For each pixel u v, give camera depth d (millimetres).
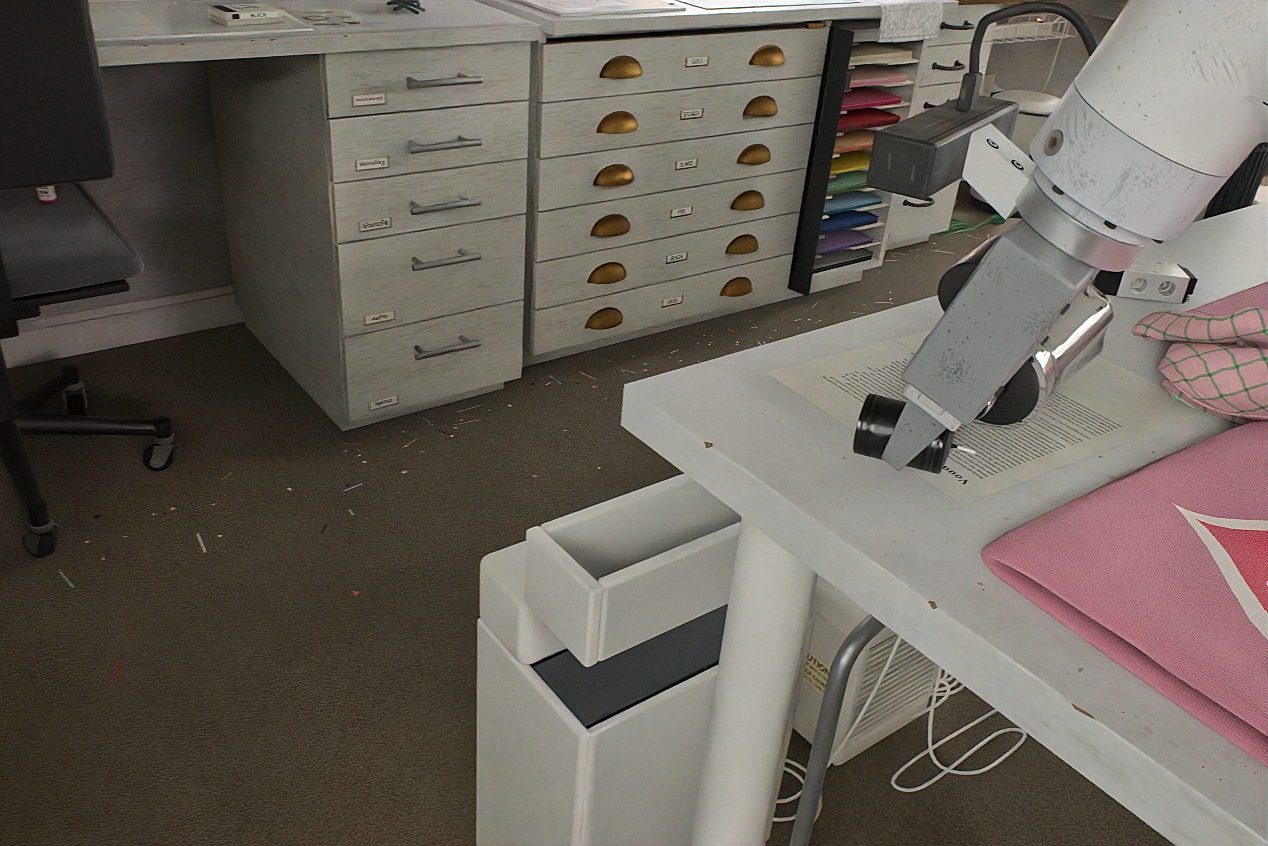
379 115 1786
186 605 1627
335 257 1868
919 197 481
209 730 1421
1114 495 570
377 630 1613
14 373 2186
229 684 1495
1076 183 463
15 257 1555
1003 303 483
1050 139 474
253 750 1398
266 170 2039
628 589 895
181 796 1327
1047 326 477
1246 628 479
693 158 2325
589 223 2231
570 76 2041
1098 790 1453
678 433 630
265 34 1633
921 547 538
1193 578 512
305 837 1290
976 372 502
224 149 2216
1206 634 471
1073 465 621
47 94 1397
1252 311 706
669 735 1040
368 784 1365
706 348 2543
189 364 2277
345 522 1839
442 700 1500
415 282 1973
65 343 2248
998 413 638
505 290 2107
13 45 1350
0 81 1359
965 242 3344
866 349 733
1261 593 503
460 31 1786
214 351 2336
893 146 479
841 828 1364
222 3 1796
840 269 2844
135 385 2183
